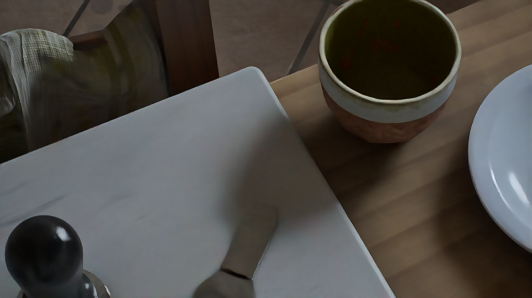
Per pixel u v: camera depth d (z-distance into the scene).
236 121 0.834
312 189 0.806
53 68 0.850
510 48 0.900
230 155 0.820
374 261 0.812
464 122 0.867
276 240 0.787
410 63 0.866
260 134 0.828
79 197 0.805
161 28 0.854
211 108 0.840
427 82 0.860
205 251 0.784
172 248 0.785
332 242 0.786
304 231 0.790
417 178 0.844
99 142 0.827
